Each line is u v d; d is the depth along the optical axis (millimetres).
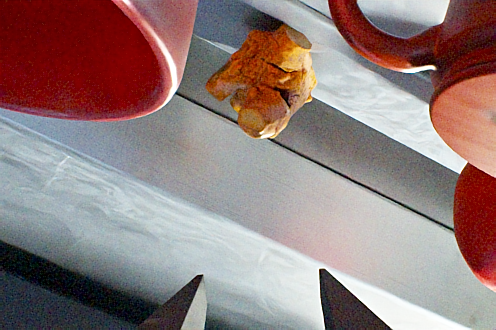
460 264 476
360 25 277
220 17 390
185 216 428
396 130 437
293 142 457
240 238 434
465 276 476
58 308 563
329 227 446
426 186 486
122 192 422
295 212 440
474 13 261
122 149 408
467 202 372
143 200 424
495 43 256
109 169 405
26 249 563
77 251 534
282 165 441
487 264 368
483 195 368
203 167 423
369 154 474
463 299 474
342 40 374
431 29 278
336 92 420
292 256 438
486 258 367
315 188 446
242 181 431
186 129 423
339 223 449
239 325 585
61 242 526
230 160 430
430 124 423
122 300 612
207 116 428
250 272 478
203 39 444
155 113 417
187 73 438
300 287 478
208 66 443
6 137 400
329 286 282
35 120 394
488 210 365
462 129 285
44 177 434
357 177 469
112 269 548
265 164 437
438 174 491
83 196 442
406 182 481
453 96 269
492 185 367
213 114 430
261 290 502
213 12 388
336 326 263
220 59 446
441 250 472
